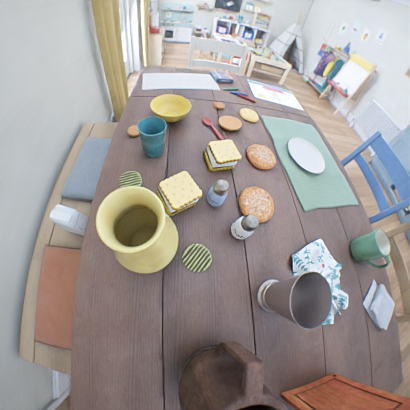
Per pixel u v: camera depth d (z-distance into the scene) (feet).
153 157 1.474
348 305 0.817
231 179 1.441
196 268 0.987
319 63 8.710
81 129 3.106
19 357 0.833
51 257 1.553
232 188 1.389
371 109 6.283
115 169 1.375
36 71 1.582
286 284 0.697
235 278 0.977
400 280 0.941
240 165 1.544
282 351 0.673
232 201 1.318
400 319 0.717
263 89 2.628
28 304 1.223
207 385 0.372
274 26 10.972
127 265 0.693
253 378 0.305
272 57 7.995
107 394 0.451
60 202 2.083
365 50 5.748
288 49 12.055
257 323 0.800
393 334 0.556
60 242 1.769
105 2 2.293
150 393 0.498
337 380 0.423
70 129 2.695
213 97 2.221
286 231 1.198
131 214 0.958
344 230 1.229
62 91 2.271
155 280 0.930
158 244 0.643
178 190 1.146
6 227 1.288
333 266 1.002
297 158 1.664
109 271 0.920
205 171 1.462
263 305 0.855
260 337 0.743
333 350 0.620
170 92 2.181
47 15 1.402
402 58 3.751
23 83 1.414
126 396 0.465
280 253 1.091
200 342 0.725
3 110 1.204
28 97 1.555
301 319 0.609
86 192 2.128
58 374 1.222
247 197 1.277
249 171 1.514
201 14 10.638
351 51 6.738
